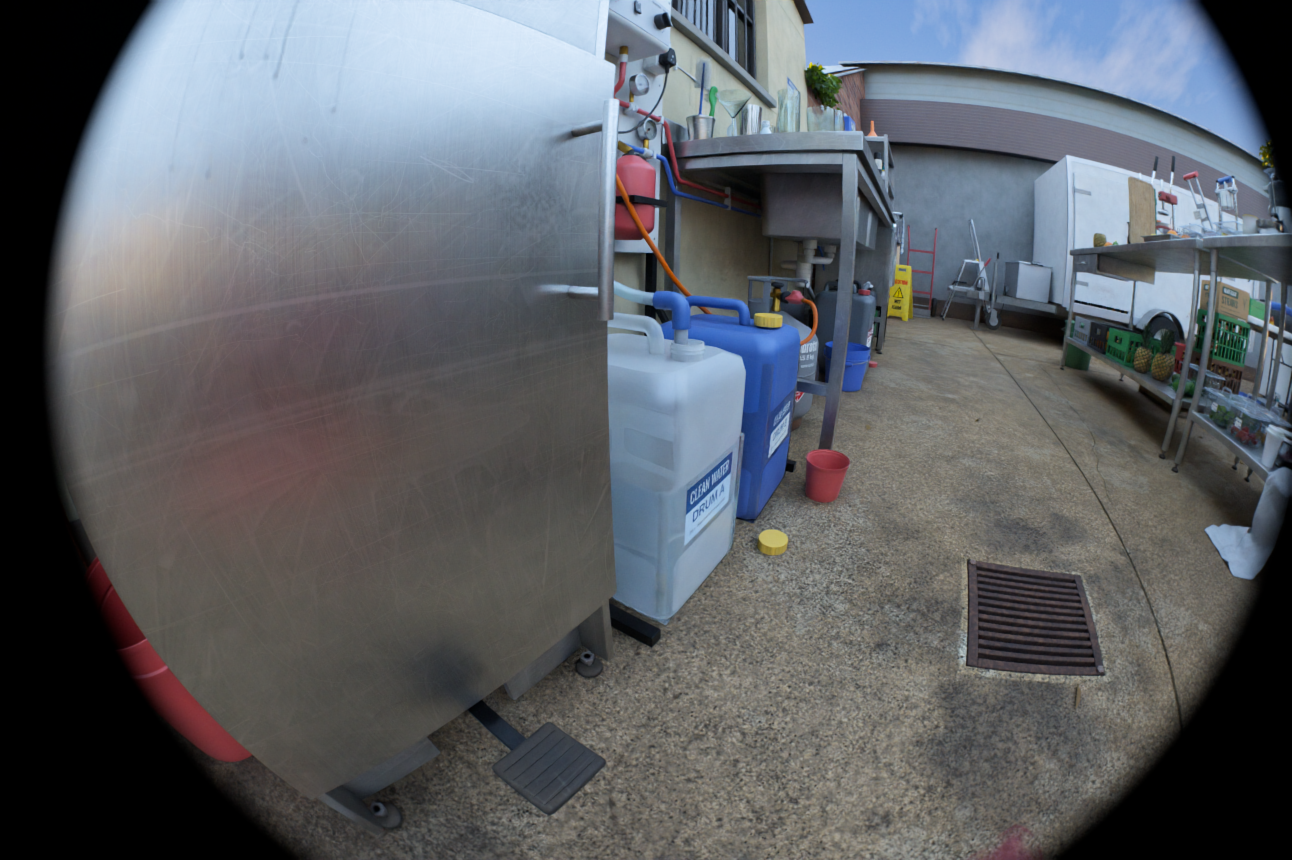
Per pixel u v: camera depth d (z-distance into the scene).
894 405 1.611
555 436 0.330
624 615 0.577
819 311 2.015
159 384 0.085
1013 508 0.817
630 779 0.316
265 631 0.122
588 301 0.341
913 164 4.697
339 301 0.172
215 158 0.094
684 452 0.534
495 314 0.265
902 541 0.768
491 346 0.266
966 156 4.270
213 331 0.112
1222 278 1.523
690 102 1.322
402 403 0.214
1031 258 4.074
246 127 0.103
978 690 0.370
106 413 0.053
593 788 0.298
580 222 0.318
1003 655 0.416
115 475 0.055
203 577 0.094
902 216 2.072
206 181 0.093
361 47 0.141
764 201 1.536
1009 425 1.348
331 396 0.174
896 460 1.139
